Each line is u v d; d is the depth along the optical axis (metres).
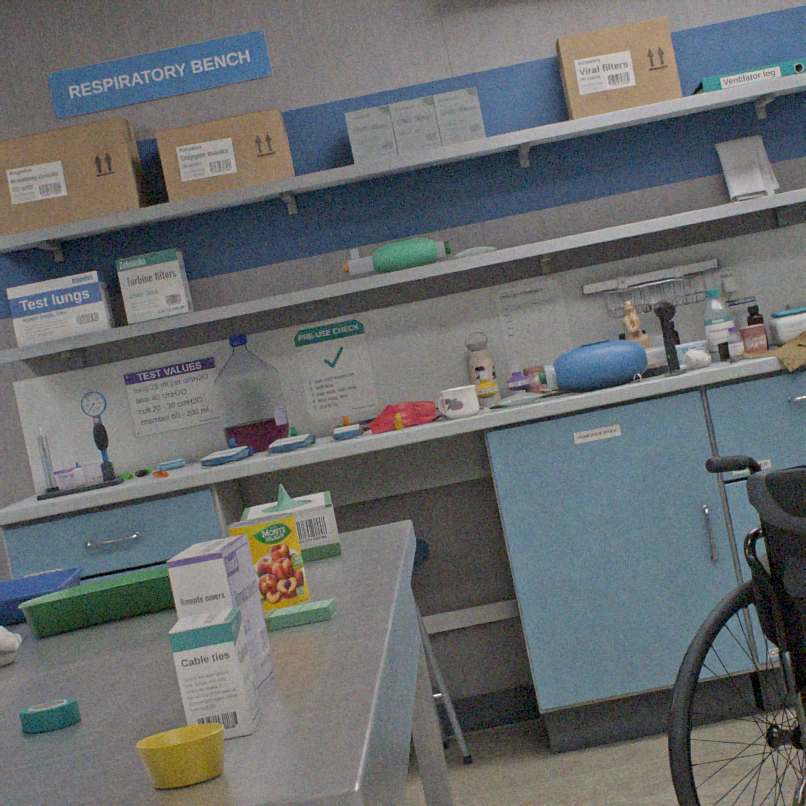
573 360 5.493
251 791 1.443
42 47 6.006
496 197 6.006
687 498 5.449
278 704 1.773
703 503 5.449
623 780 5.111
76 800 1.535
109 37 6.001
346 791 1.396
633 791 4.982
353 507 6.054
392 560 2.684
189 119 6.009
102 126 5.766
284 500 2.961
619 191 6.000
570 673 5.475
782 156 5.989
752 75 5.712
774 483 3.739
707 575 5.458
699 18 5.974
